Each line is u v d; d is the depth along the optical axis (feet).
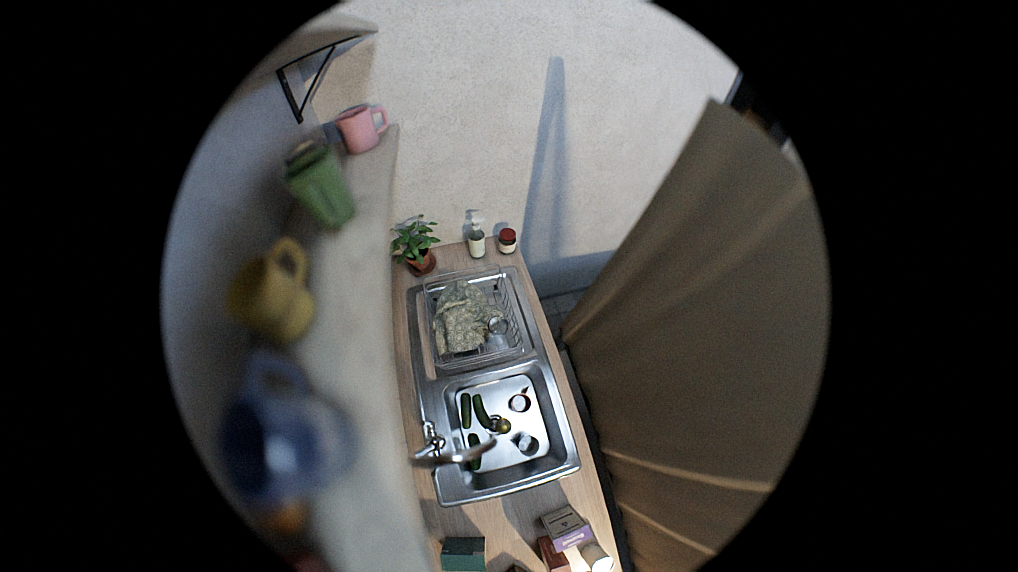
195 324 0.395
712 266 0.779
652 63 1.329
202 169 0.370
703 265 0.828
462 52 1.227
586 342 2.269
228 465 0.220
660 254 1.108
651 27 0.942
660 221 1.035
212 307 0.491
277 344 0.670
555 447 2.426
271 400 0.320
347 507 0.445
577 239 4.130
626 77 1.525
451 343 2.348
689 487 0.927
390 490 0.490
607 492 3.436
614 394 1.884
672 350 1.122
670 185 0.901
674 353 1.109
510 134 2.060
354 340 0.699
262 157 0.758
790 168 0.294
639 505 1.447
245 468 0.264
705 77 1.317
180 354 0.302
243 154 0.606
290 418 0.329
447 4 0.818
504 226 3.363
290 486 0.251
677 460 1.063
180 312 0.328
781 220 0.405
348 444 0.474
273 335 0.583
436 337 2.489
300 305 0.655
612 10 0.868
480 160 2.276
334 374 0.640
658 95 1.687
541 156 2.386
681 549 0.823
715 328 0.811
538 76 1.524
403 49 1.079
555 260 4.635
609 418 1.977
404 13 0.803
